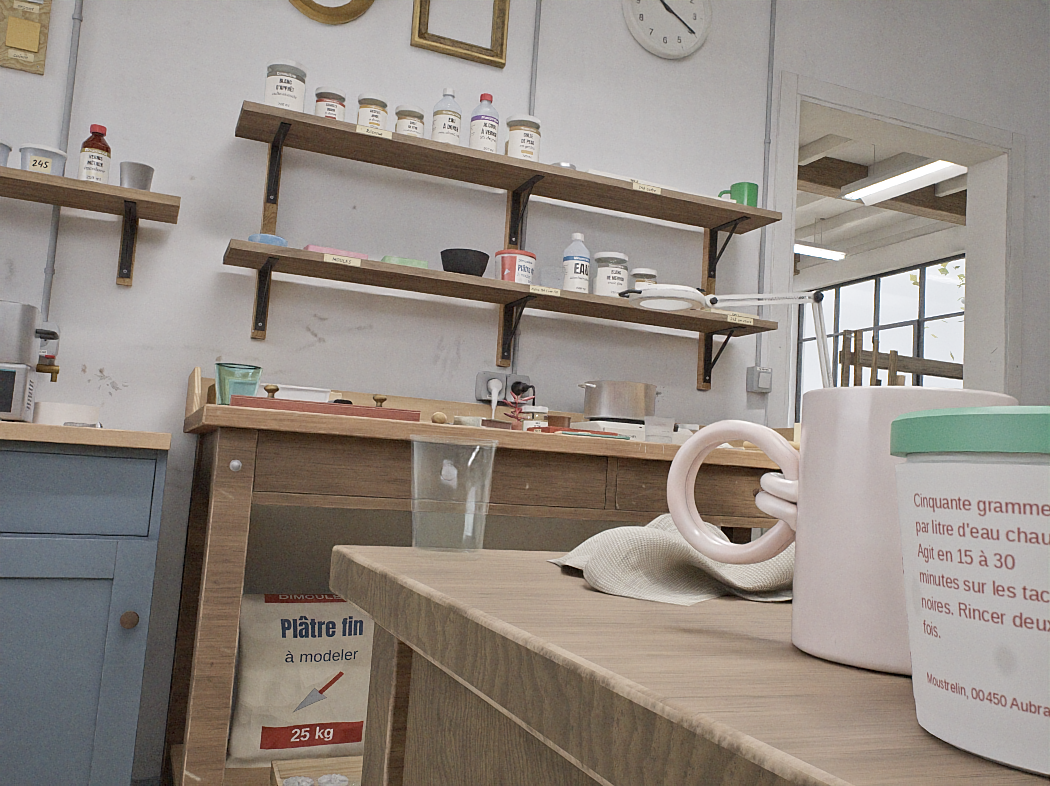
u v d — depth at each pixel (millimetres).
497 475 1780
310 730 1951
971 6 3324
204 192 2257
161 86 2236
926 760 221
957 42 3286
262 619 1955
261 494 1607
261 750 1910
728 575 535
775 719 250
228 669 1557
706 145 2843
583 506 1847
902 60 3180
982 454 228
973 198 3448
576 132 2670
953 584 231
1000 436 220
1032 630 215
